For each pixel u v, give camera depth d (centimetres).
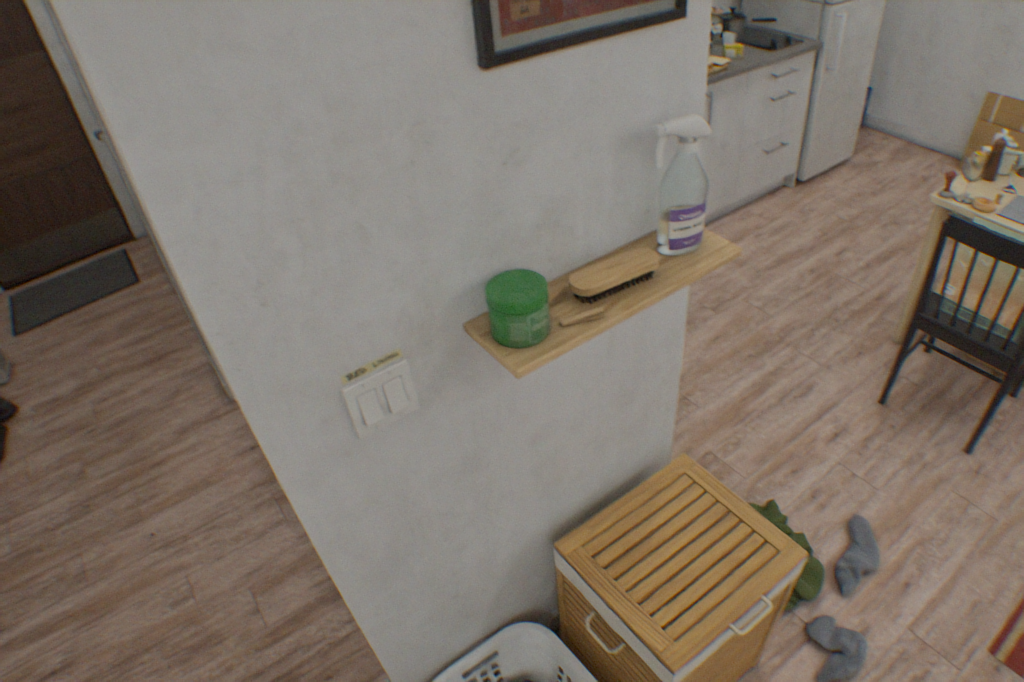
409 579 135.8
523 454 137.1
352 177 83.4
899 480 221.8
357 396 101.7
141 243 405.7
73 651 194.6
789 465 232.4
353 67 76.0
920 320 224.8
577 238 114.1
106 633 199.3
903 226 349.1
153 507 239.6
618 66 99.9
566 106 98.0
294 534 226.8
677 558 142.2
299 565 216.8
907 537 204.0
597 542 147.3
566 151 102.6
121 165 233.1
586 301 109.5
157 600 208.3
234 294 81.6
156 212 70.7
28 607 207.8
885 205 367.8
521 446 135.2
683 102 112.6
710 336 291.0
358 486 112.6
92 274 380.0
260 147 74.3
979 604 183.1
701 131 105.1
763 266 329.1
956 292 224.6
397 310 98.7
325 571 214.4
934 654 173.6
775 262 331.0
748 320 297.3
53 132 352.5
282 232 81.4
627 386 147.9
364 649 192.1
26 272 379.4
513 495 142.7
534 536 157.5
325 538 114.2
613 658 151.3
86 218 386.8
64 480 252.8
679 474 159.6
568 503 159.0
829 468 229.4
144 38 61.3
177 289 270.7
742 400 259.5
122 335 328.7
